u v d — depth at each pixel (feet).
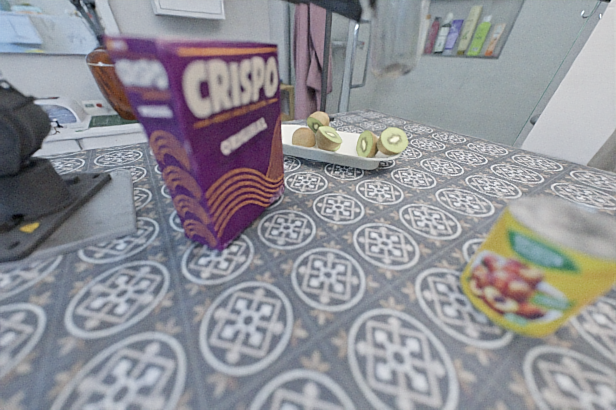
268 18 5.143
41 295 0.778
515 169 1.609
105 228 0.984
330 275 0.854
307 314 0.731
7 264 0.843
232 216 0.914
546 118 2.020
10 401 0.561
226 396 0.566
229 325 0.700
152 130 0.709
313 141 1.720
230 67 0.714
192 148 0.689
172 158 0.736
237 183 0.892
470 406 0.564
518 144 4.579
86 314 0.727
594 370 0.636
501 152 1.854
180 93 0.608
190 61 0.601
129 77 0.633
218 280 0.828
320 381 0.592
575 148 1.937
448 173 1.550
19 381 0.592
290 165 1.611
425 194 1.330
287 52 5.029
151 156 1.670
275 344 0.659
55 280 0.824
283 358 0.631
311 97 4.385
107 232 0.965
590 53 1.753
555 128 1.994
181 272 0.854
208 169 0.758
